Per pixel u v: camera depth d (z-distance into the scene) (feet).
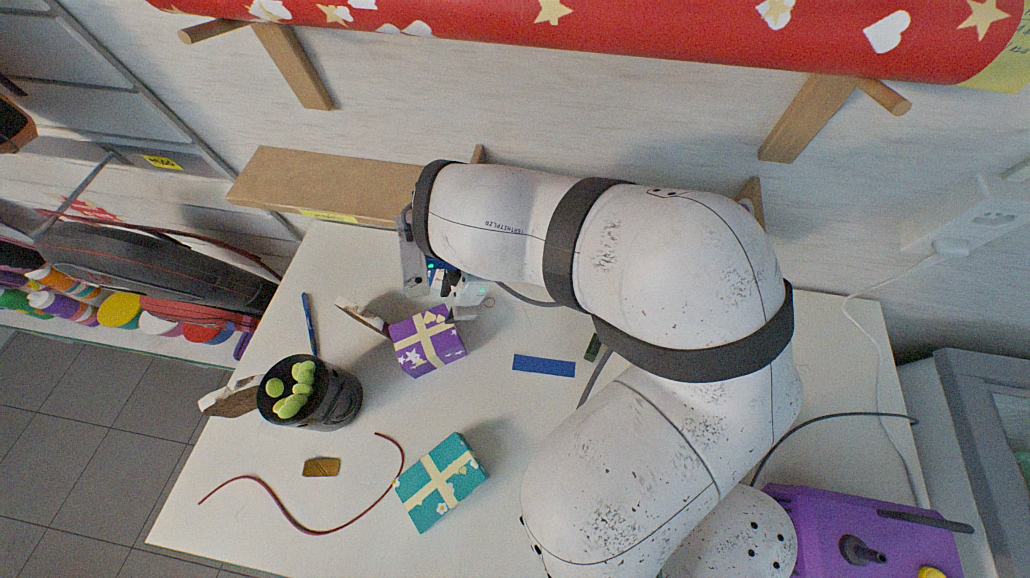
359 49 1.422
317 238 2.542
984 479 1.919
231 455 1.955
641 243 0.512
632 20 0.935
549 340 2.198
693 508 0.562
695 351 0.517
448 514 1.822
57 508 4.452
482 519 1.810
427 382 2.103
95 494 4.510
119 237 2.083
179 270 2.273
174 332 4.240
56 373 5.171
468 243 0.766
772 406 0.585
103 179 2.560
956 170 1.435
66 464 4.661
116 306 4.266
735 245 0.482
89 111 1.928
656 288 0.500
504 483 1.876
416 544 1.770
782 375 0.574
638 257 0.511
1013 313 2.209
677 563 0.961
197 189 2.455
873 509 1.480
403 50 1.394
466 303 1.493
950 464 2.088
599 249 0.579
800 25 0.888
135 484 4.550
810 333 2.189
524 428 1.988
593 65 1.317
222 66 1.608
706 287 0.481
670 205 0.518
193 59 1.602
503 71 1.398
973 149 1.347
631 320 0.553
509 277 0.842
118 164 2.323
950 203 1.505
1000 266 1.869
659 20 0.926
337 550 1.765
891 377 2.071
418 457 1.935
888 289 2.214
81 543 4.293
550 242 0.653
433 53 1.383
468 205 0.754
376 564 1.739
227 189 2.387
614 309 0.572
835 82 1.170
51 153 2.347
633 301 0.529
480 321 2.258
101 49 1.605
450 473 1.737
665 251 0.490
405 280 1.206
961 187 1.471
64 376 5.151
